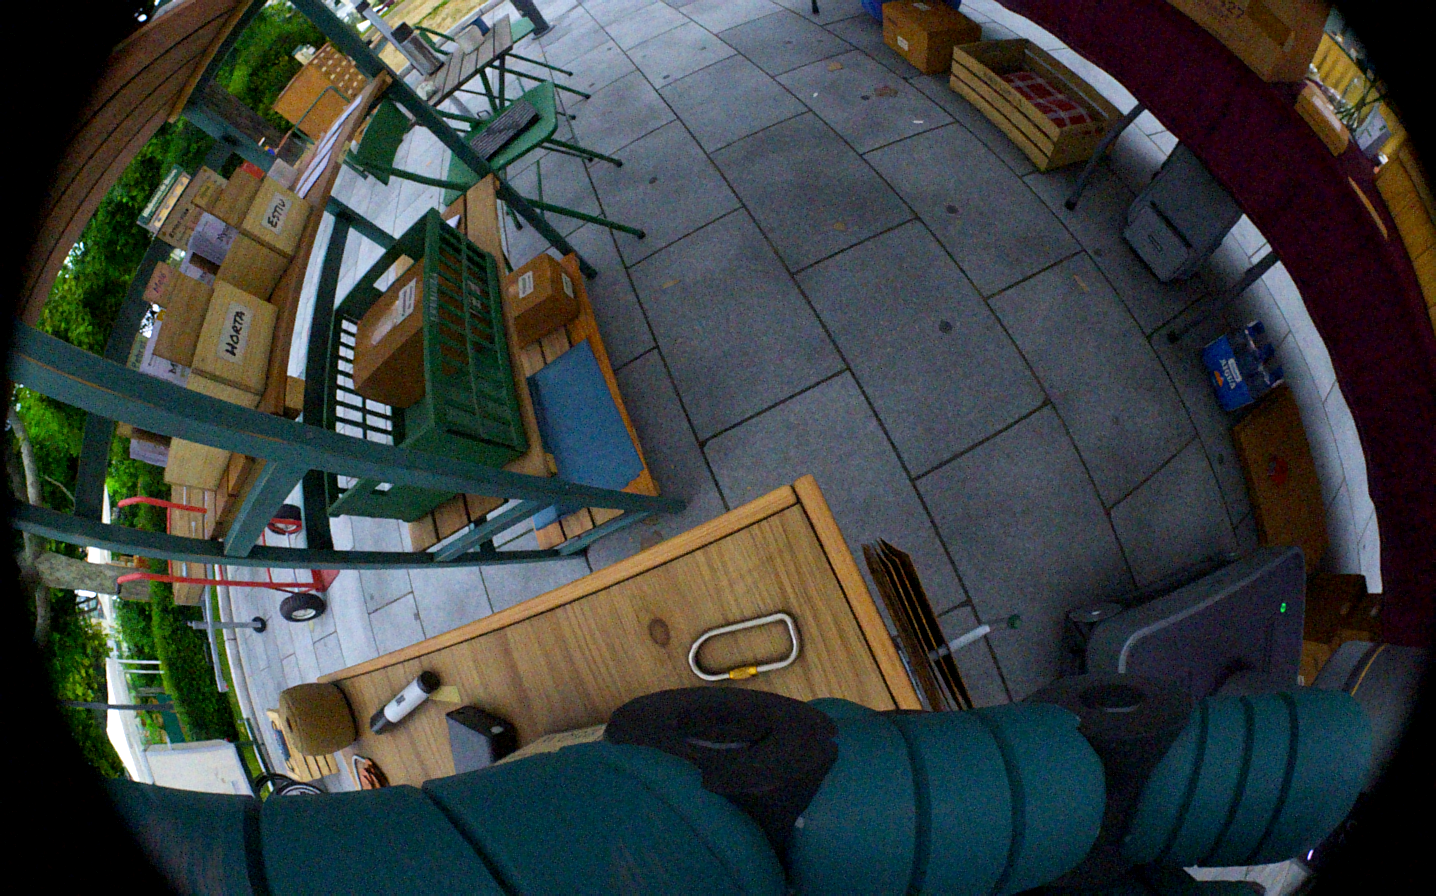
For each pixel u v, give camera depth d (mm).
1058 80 878
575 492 574
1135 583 692
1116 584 707
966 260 958
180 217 205
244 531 236
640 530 1014
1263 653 337
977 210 977
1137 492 735
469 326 515
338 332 533
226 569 1909
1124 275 833
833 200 1086
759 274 1086
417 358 541
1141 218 720
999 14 1138
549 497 534
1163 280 760
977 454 863
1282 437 560
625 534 1022
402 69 2915
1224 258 729
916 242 1001
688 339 1094
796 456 962
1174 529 683
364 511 467
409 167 1946
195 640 1480
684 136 1290
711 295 1107
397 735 244
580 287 1050
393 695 252
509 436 554
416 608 1154
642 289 1167
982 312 922
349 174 2484
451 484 375
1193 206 568
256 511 228
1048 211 924
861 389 960
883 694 180
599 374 971
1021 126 902
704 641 207
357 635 1223
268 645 1491
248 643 1620
